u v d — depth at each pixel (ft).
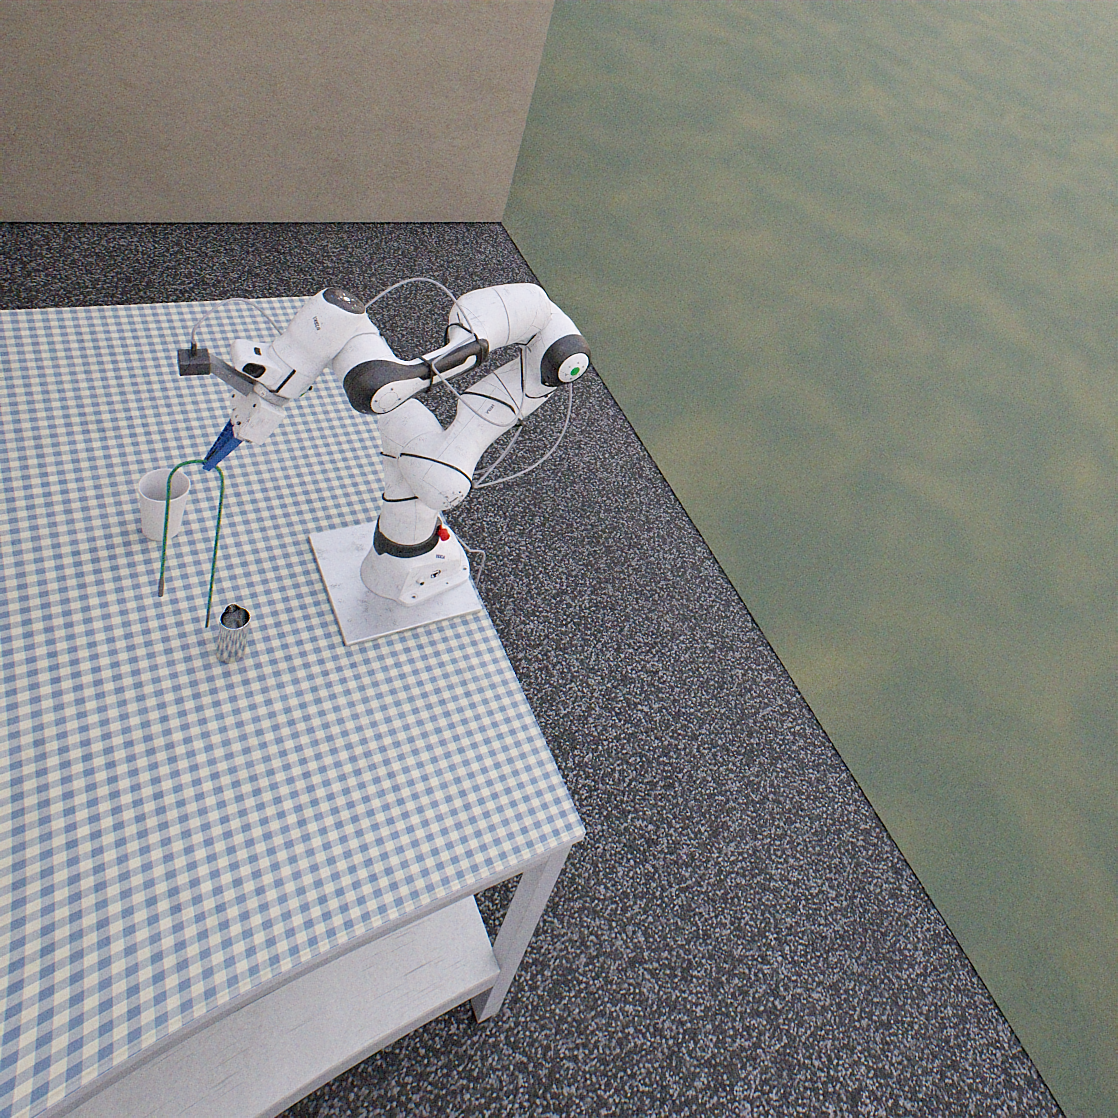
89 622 6.280
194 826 5.636
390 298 13.350
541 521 11.347
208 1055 6.282
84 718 5.869
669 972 8.229
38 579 6.382
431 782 6.263
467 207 15.138
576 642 10.293
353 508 7.614
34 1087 4.821
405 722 6.494
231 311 8.729
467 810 6.213
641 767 9.505
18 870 5.298
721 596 11.469
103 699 5.974
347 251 13.776
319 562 7.106
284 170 13.255
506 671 7.031
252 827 5.725
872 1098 8.100
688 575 11.527
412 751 6.367
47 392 7.443
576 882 8.495
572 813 6.436
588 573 11.025
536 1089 7.340
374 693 6.567
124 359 7.917
